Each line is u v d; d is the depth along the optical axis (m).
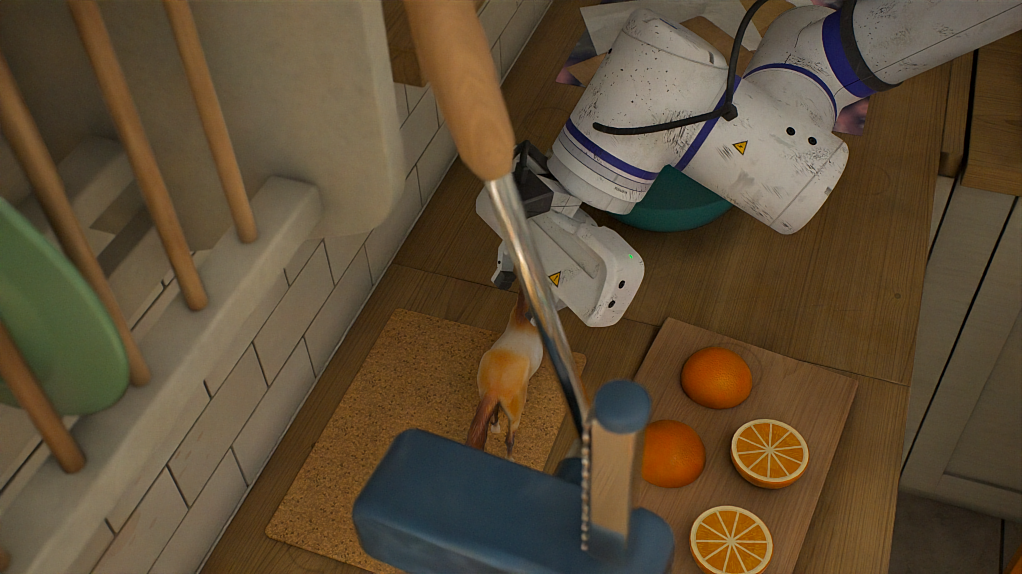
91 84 0.604
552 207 0.945
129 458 0.478
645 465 1.013
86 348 0.419
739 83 0.913
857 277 1.226
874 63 0.921
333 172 0.584
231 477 1.016
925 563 1.947
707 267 1.248
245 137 0.589
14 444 0.579
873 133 1.412
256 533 1.020
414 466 0.539
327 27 0.509
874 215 1.299
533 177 0.928
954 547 1.967
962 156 1.376
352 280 1.185
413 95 1.232
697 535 0.937
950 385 1.701
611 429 0.413
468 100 0.408
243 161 0.605
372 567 0.985
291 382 1.094
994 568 1.934
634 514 0.473
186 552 0.966
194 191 0.642
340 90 0.536
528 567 0.498
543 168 1.015
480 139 0.421
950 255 1.515
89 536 0.462
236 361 0.974
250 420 1.027
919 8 0.877
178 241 0.496
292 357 1.083
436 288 1.243
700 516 0.950
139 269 0.651
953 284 1.551
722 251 1.266
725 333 1.174
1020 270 1.490
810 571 0.967
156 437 0.495
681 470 1.003
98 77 0.425
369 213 0.598
